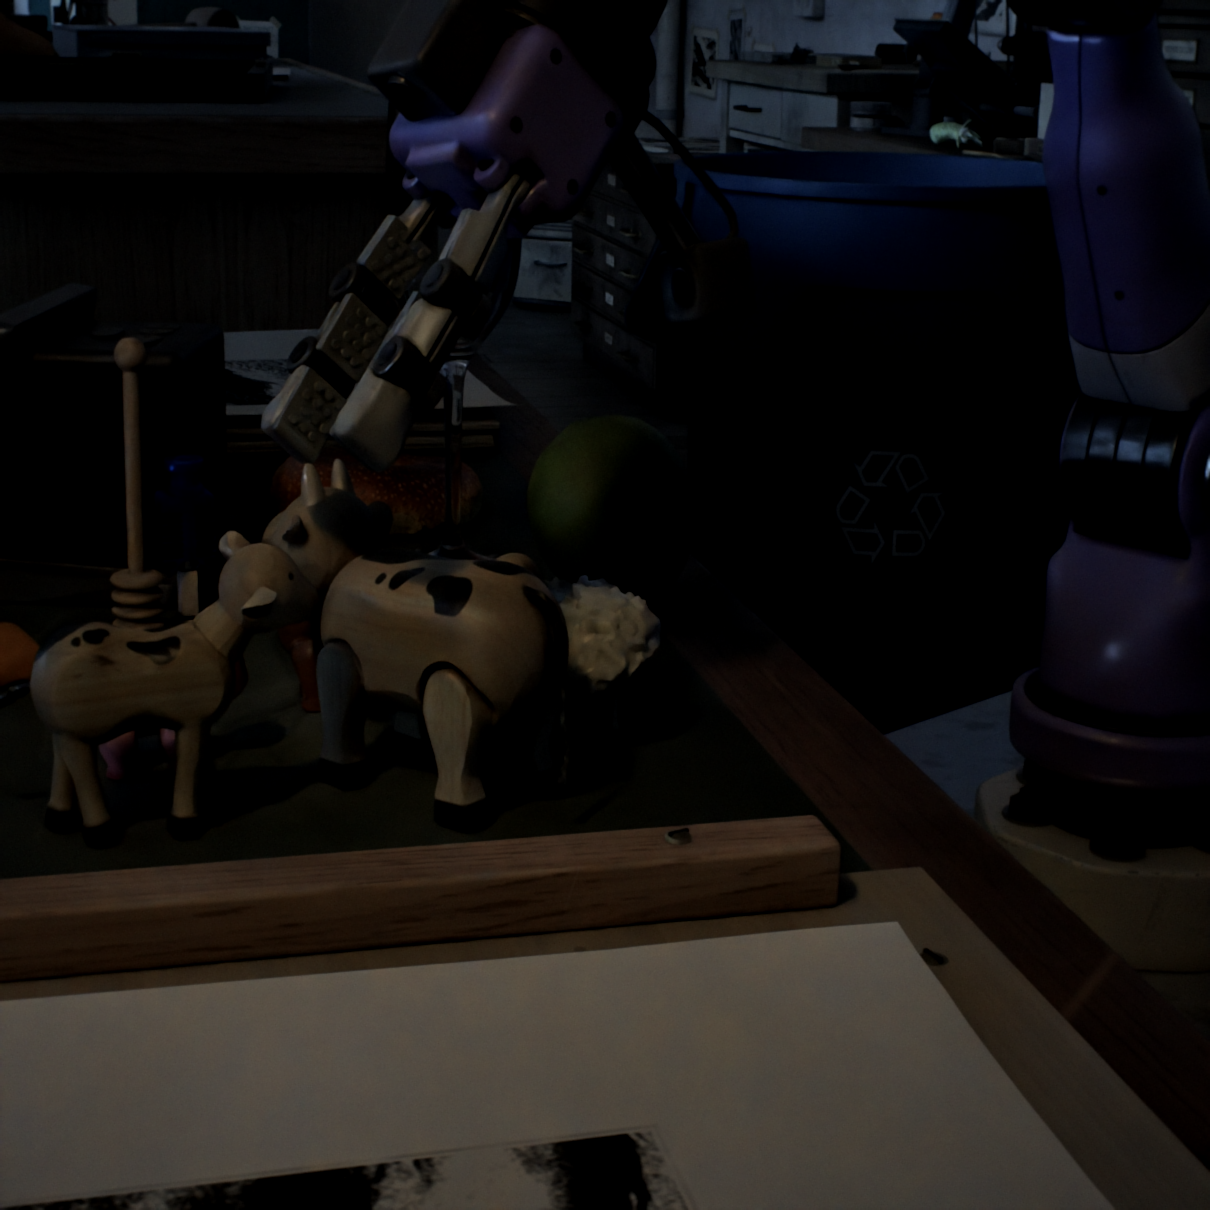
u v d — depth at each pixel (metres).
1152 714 0.924
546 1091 0.405
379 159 1.483
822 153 3.103
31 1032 0.415
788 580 2.733
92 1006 0.423
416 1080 0.408
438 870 0.471
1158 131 0.840
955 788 1.141
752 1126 0.396
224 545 0.612
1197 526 0.910
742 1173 0.380
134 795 0.639
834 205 2.563
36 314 0.837
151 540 0.877
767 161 3.069
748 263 0.668
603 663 0.664
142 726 0.596
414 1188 0.374
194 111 1.497
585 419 0.835
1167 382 0.892
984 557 2.708
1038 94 3.651
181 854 0.596
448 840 0.610
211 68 1.949
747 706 0.734
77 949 0.450
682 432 5.175
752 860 0.487
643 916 0.483
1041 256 2.609
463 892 0.470
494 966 0.446
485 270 0.589
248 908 0.458
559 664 0.606
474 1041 0.421
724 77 4.852
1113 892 0.920
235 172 1.461
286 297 1.511
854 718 0.724
